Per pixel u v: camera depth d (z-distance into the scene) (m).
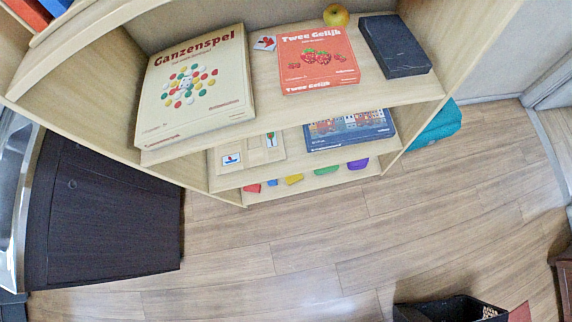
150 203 0.838
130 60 0.399
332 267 1.072
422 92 0.471
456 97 1.265
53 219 0.360
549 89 1.129
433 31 0.439
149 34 0.416
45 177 0.348
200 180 0.707
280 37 0.465
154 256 0.800
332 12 0.476
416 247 1.100
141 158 0.419
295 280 1.049
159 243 0.854
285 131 0.823
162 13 0.382
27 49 0.133
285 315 0.991
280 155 0.782
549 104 1.298
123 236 0.643
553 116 1.388
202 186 0.712
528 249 1.074
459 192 1.191
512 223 1.128
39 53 0.123
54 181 0.382
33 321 0.751
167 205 0.965
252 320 0.976
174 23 0.422
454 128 1.023
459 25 0.353
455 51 0.394
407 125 0.728
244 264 1.067
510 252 1.074
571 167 1.247
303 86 0.437
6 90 0.110
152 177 0.873
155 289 0.994
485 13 0.281
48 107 0.186
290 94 0.459
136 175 0.766
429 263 1.073
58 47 0.120
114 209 0.620
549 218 1.129
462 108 1.367
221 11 0.444
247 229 1.124
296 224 1.136
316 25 0.536
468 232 1.119
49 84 0.184
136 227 0.725
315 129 0.767
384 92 0.468
